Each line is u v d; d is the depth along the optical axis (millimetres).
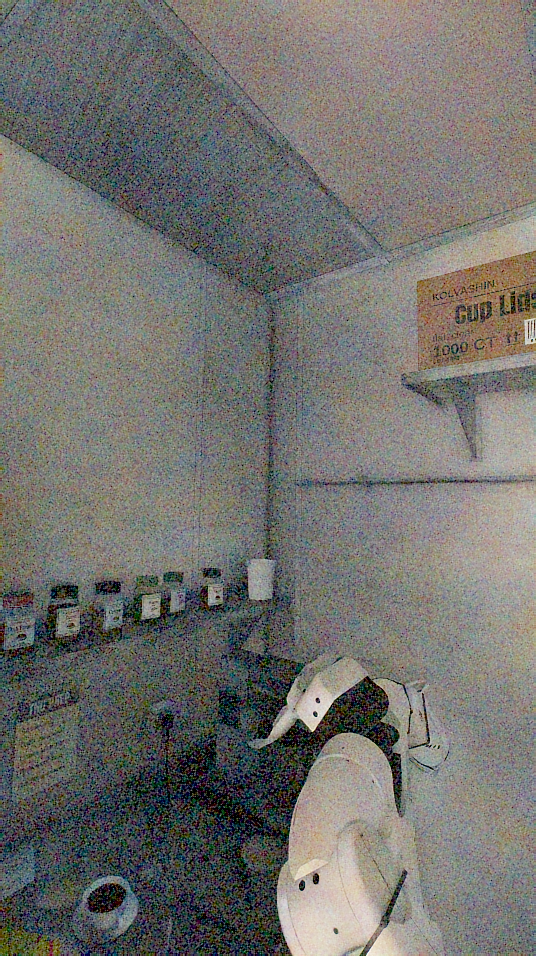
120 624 1237
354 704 672
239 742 1504
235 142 1209
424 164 1259
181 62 994
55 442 1274
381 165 1265
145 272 1548
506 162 1247
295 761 1343
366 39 927
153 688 1505
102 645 1139
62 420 1293
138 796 1412
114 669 1393
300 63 979
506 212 1448
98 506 1372
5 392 1175
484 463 1516
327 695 669
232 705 1536
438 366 1285
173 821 1384
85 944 991
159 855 1248
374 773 575
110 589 1219
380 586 1697
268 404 2072
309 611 1868
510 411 1482
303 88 1037
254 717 1562
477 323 1236
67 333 1316
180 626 1344
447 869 1484
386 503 1709
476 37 920
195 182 1360
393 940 410
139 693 1461
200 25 905
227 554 1815
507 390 1488
